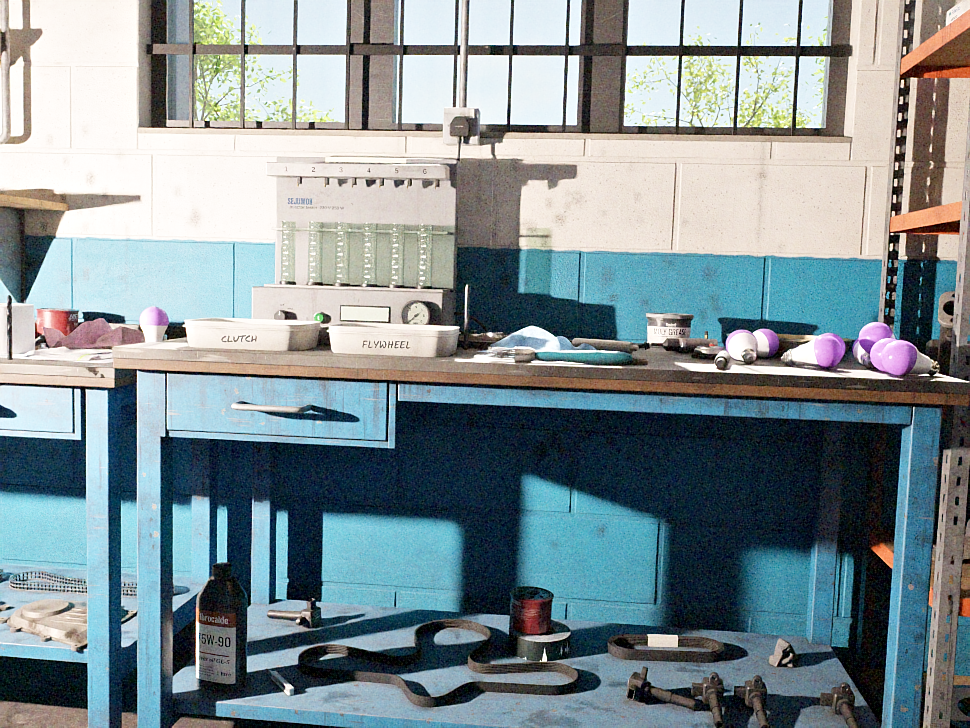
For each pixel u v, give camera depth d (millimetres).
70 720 2127
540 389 1635
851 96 2221
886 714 1635
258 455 2325
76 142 2429
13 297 2446
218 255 2409
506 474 2368
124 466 2487
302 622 2192
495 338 1969
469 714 1792
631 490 2335
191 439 2459
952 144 2180
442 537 2401
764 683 1864
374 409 1671
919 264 2210
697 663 2068
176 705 1822
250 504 2455
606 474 2338
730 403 1599
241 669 1856
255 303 2130
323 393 1679
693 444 2306
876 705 2105
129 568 2513
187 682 1893
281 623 2229
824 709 1861
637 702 1866
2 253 2391
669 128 2323
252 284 2405
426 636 2176
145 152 2413
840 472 2163
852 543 2282
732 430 2293
